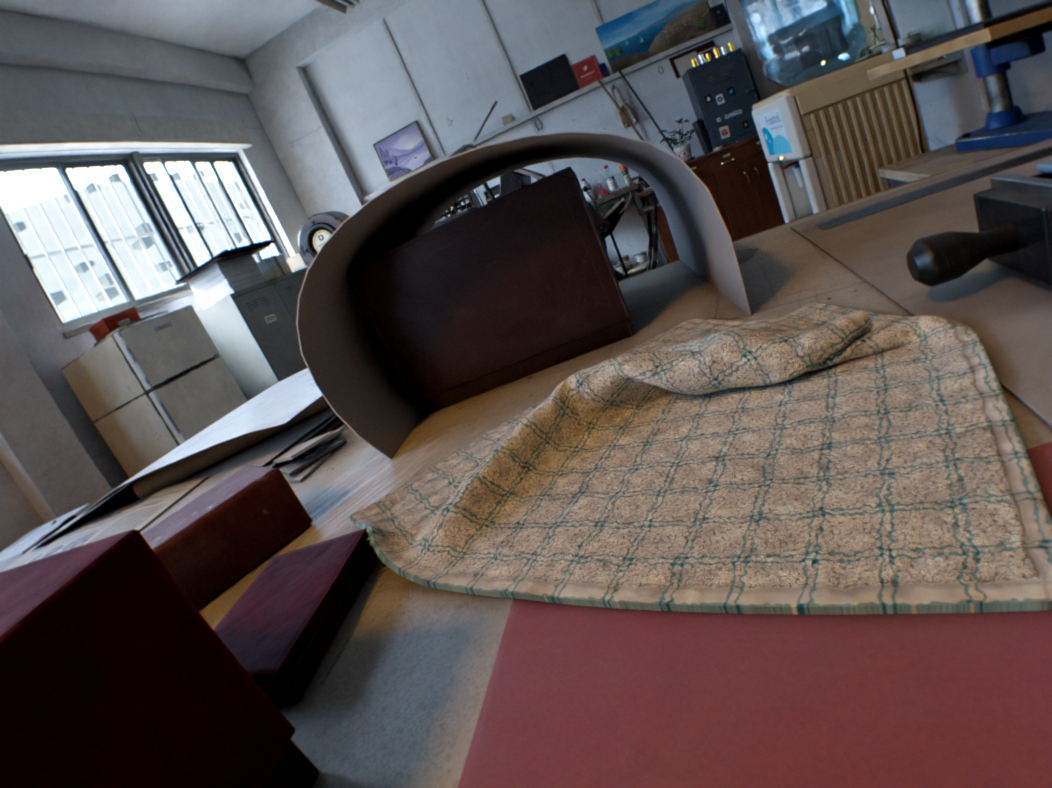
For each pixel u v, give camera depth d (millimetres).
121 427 2702
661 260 4922
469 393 646
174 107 4094
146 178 3684
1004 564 161
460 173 601
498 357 623
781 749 149
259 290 3683
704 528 251
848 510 219
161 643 170
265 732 194
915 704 141
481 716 209
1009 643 142
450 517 340
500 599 276
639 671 198
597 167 5083
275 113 5160
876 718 143
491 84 4924
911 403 265
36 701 130
